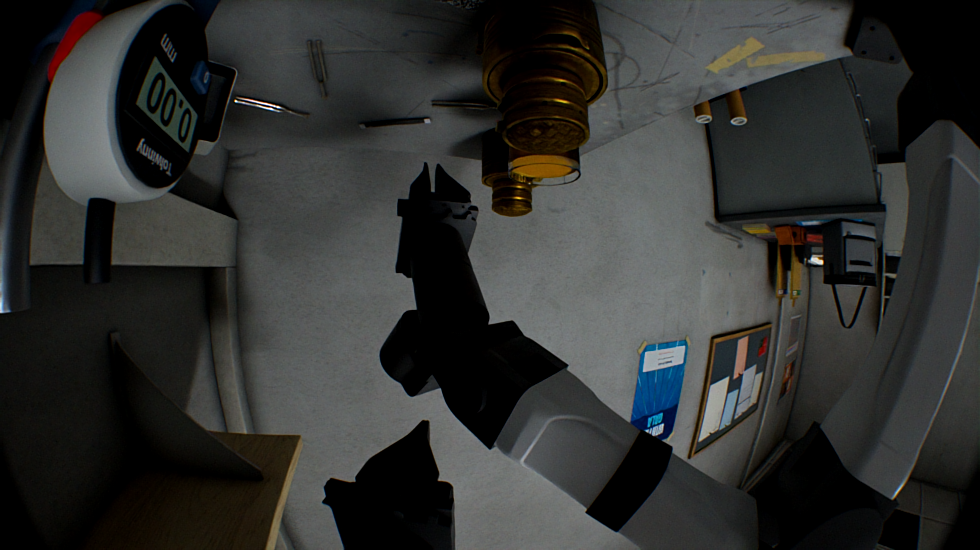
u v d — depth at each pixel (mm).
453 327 236
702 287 1064
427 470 168
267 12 147
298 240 557
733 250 1169
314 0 152
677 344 1014
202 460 229
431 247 265
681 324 1018
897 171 785
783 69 169
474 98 352
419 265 260
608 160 839
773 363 1555
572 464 165
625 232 876
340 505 140
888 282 1119
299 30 184
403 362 264
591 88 204
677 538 120
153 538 102
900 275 65
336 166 574
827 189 601
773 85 696
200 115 62
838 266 635
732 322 1200
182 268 354
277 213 535
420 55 257
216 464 237
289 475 293
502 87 212
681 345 1026
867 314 1340
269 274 537
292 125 372
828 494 65
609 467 151
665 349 984
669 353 996
